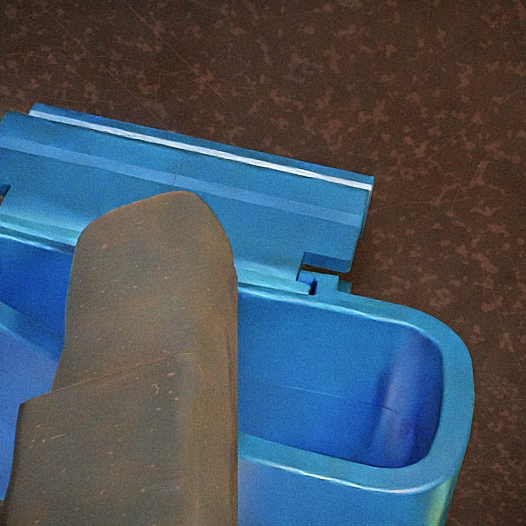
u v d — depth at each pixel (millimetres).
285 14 198
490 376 226
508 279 215
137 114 212
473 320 220
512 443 232
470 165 205
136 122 213
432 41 196
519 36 193
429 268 217
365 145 207
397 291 220
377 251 217
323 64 201
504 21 192
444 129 203
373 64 200
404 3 194
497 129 201
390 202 212
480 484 238
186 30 203
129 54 207
